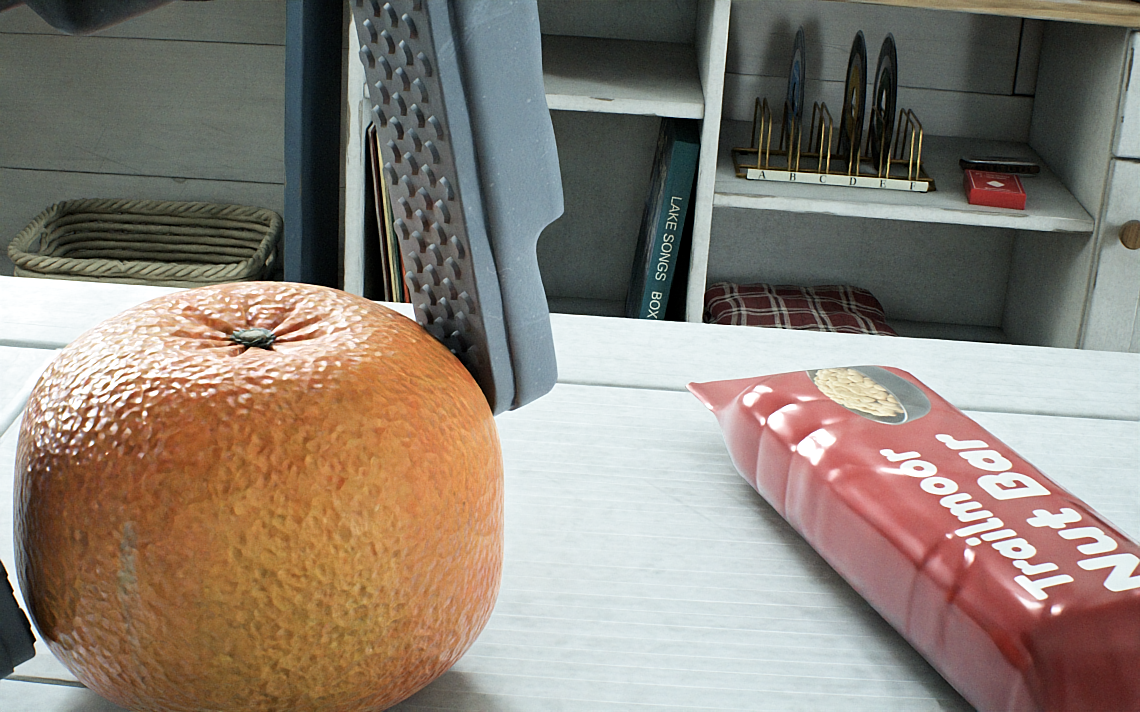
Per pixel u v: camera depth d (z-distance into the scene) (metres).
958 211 1.924
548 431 0.292
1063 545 0.217
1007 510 0.226
